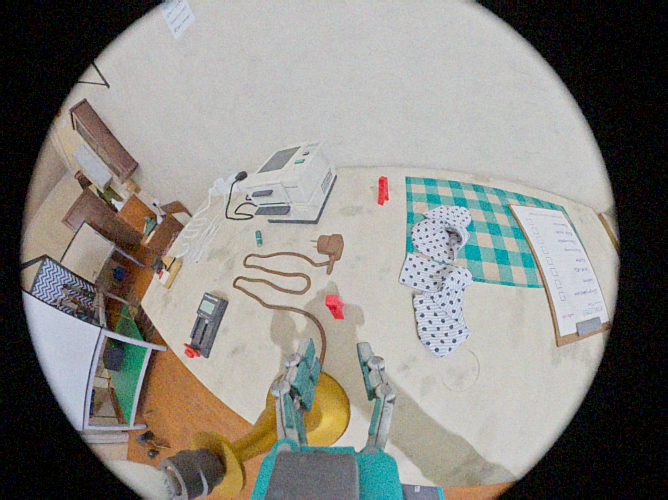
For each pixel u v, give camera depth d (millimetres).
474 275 217
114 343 1015
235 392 226
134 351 1009
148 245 1137
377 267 283
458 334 172
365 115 334
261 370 240
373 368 115
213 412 797
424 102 253
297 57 235
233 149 532
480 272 216
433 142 327
